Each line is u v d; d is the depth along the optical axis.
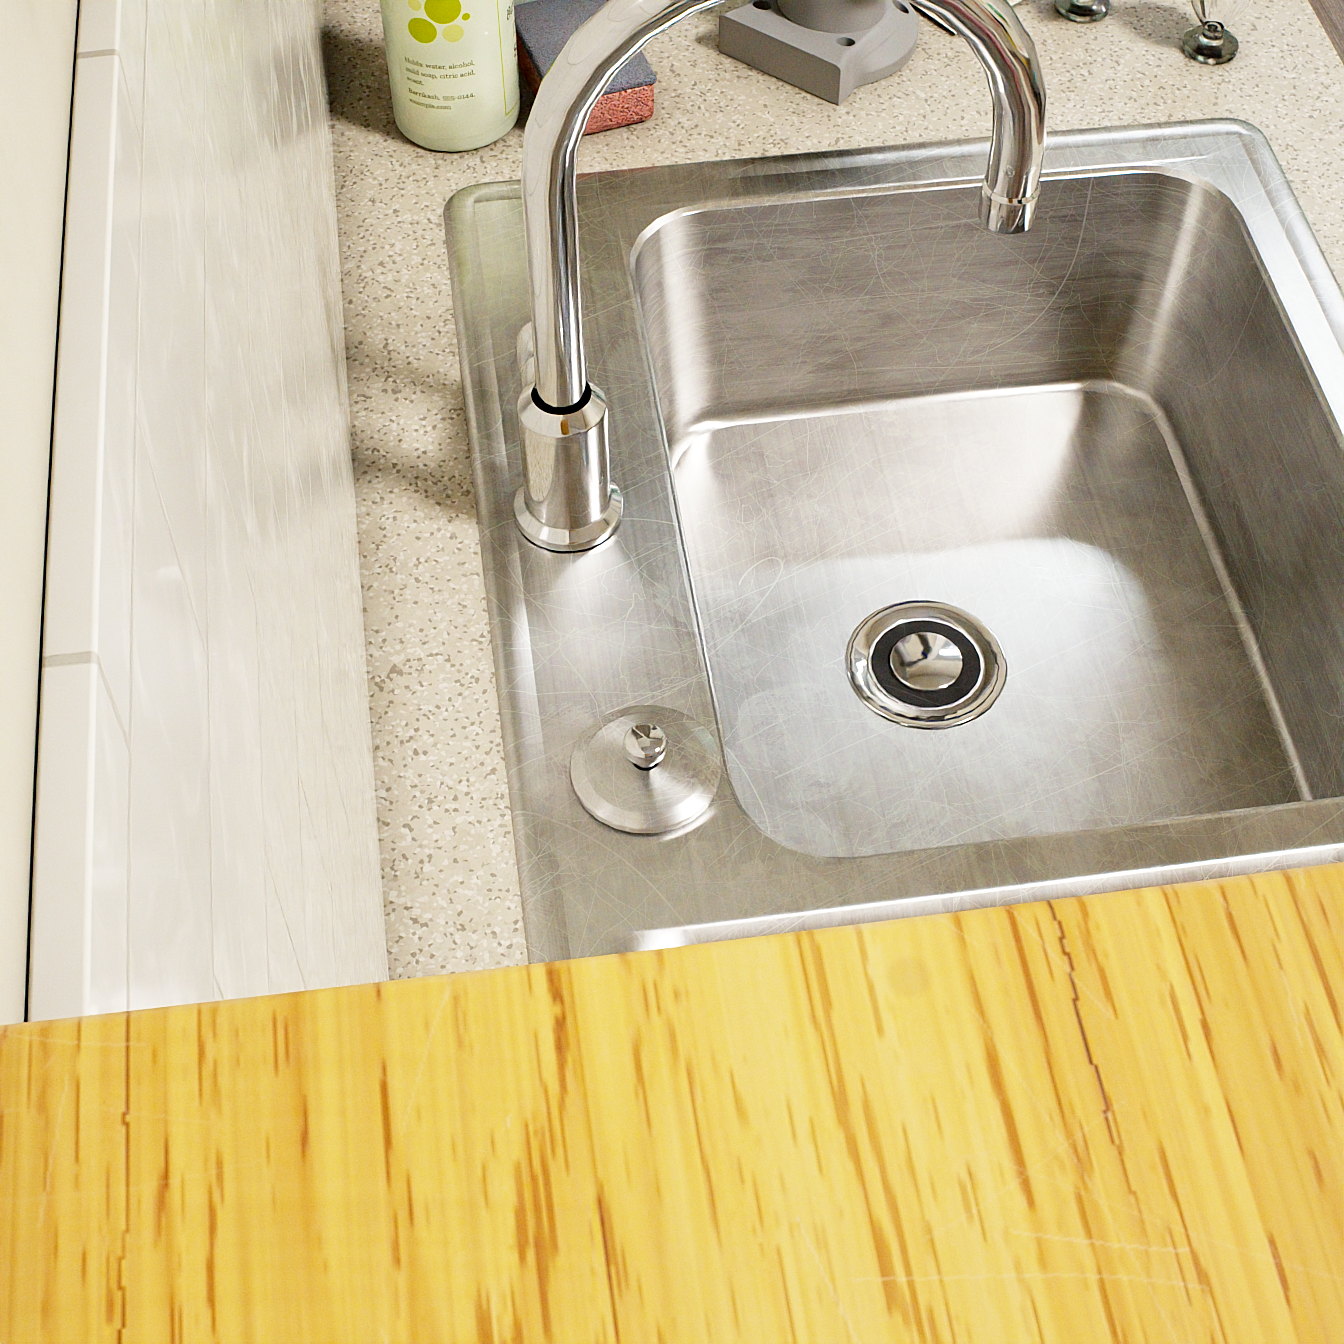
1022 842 0.924
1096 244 1.231
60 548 0.329
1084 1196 0.210
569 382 0.955
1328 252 1.152
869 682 1.177
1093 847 0.922
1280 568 1.148
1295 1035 0.221
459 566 1.025
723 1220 0.210
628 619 1.001
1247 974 0.225
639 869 0.919
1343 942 0.227
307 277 0.878
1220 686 1.174
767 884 0.914
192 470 0.449
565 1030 0.222
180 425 0.438
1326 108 1.227
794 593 1.217
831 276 1.225
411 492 1.055
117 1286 0.206
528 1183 0.212
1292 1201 0.210
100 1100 0.218
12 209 0.333
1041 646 1.192
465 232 1.163
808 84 1.234
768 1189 0.211
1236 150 1.200
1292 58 1.255
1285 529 1.138
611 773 0.939
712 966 0.227
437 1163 0.214
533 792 0.942
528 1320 0.204
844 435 1.290
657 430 1.074
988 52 0.835
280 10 0.886
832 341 1.264
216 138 0.571
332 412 0.946
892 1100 0.217
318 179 1.035
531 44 1.214
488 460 1.061
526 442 0.984
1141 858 0.919
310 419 0.808
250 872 0.470
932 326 1.264
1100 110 1.226
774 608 1.211
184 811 0.385
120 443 0.360
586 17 1.229
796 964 0.227
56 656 0.316
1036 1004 0.223
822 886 0.913
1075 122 1.220
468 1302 0.205
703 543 1.241
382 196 1.188
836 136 1.214
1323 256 1.145
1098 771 1.141
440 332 1.122
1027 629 1.199
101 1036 0.223
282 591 0.620
